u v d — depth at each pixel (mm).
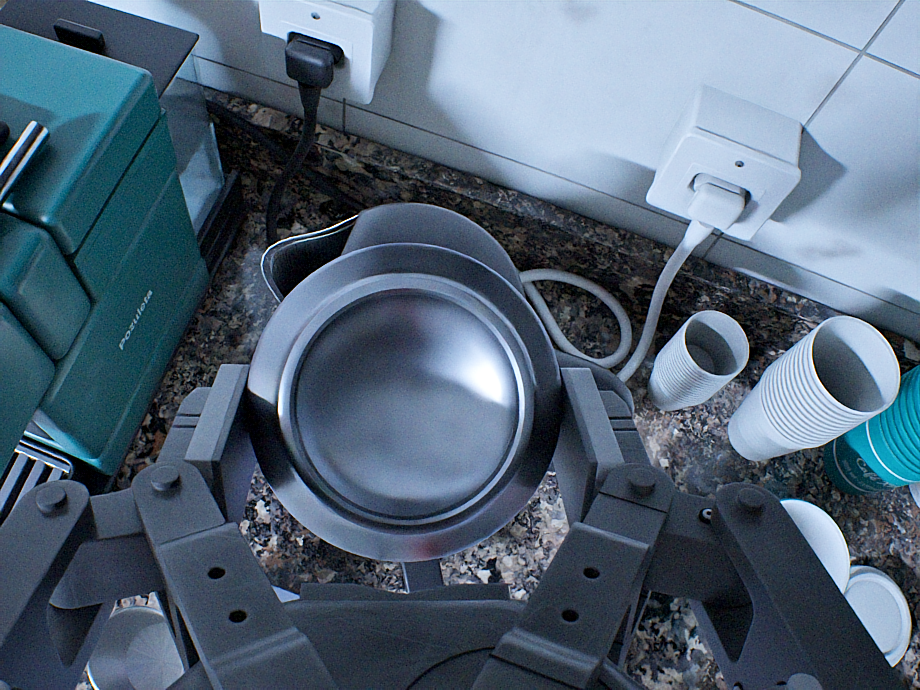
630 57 475
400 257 164
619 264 630
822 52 424
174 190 488
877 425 557
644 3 437
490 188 620
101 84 396
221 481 143
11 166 355
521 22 478
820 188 516
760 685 117
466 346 167
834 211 530
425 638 108
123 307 471
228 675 90
